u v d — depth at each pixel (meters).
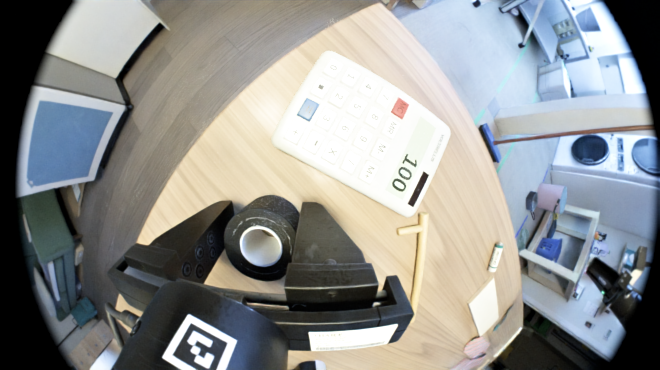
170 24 0.593
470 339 0.273
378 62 0.158
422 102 0.171
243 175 0.153
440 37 0.903
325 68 0.137
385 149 0.151
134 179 0.716
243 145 0.150
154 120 0.701
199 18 0.640
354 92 0.145
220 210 0.116
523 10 0.768
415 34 0.876
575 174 0.987
